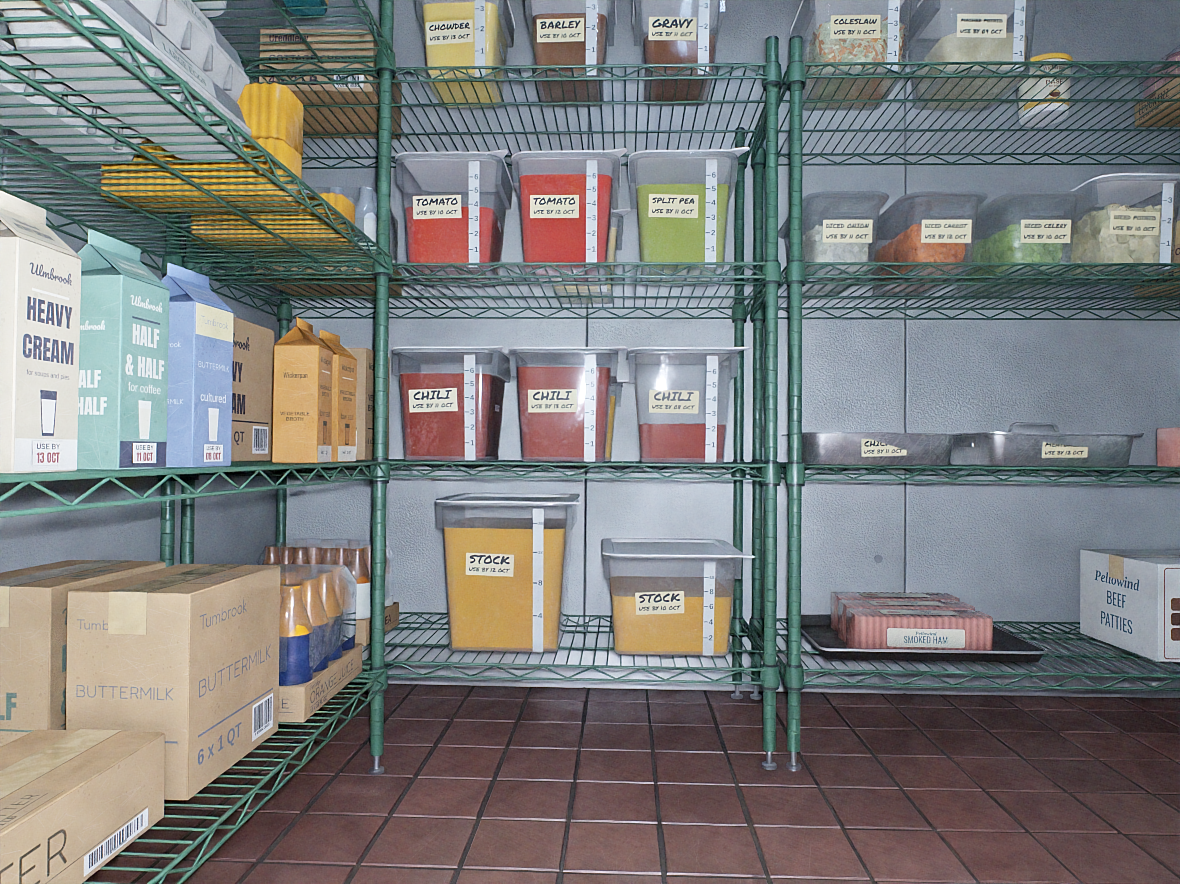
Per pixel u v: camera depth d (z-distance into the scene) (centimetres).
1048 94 159.2
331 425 127.3
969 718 175.4
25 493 115.7
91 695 89.4
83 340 72.4
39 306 61.6
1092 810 130.2
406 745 157.4
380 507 143.3
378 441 143.4
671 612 154.1
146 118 85.2
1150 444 191.5
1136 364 192.0
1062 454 149.1
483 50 154.6
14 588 91.9
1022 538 192.3
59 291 63.8
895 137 195.4
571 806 130.9
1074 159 190.1
